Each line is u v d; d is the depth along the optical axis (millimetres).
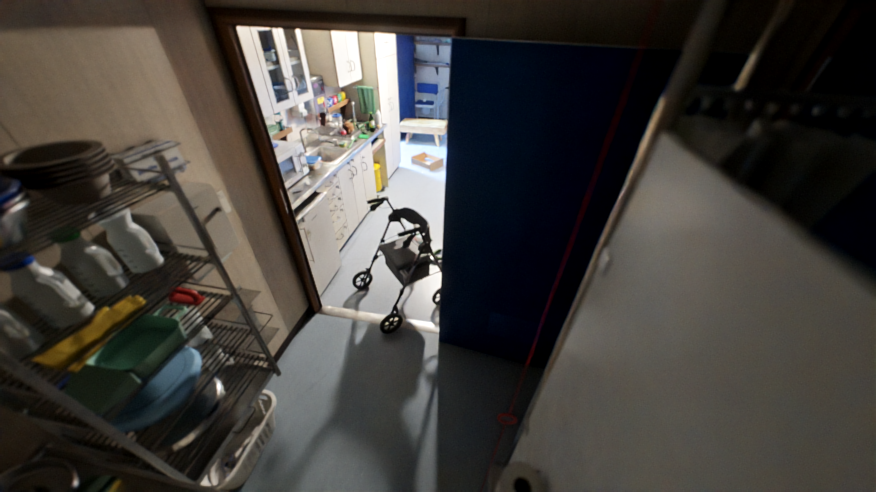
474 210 1647
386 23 1294
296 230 2179
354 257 3254
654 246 412
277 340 2243
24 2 870
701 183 338
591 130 1270
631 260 469
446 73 6832
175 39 1278
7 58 854
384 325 2403
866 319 182
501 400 2094
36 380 749
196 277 1385
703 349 303
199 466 1351
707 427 285
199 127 1433
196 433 1289
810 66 1069
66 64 970
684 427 314
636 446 392
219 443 1424
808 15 1074
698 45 374
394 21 1285
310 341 2415
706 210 325
